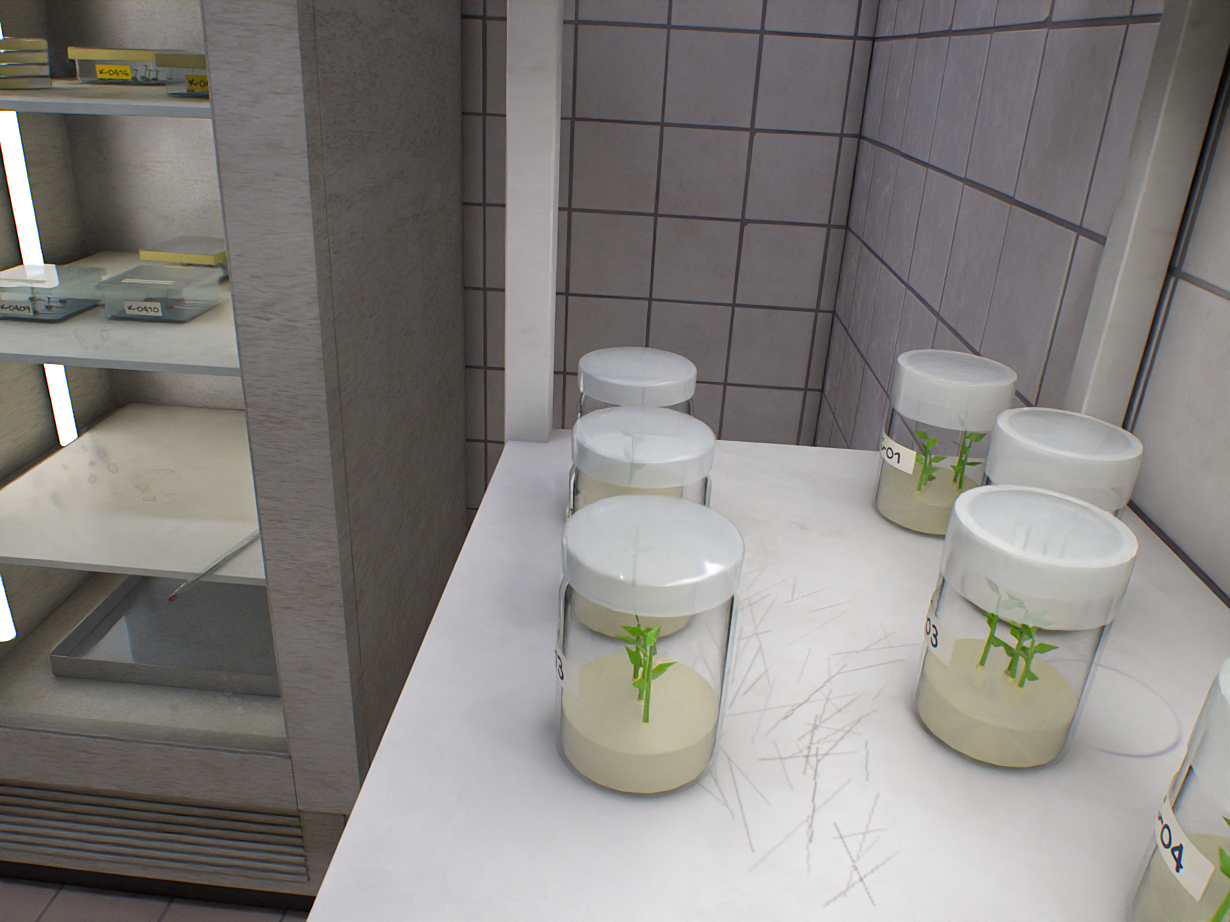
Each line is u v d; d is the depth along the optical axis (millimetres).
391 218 1152
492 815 320
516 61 527
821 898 294
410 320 1280
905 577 484
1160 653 430
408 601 1383
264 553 1053
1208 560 501
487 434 1753
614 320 1646
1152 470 565
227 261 914
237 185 878
